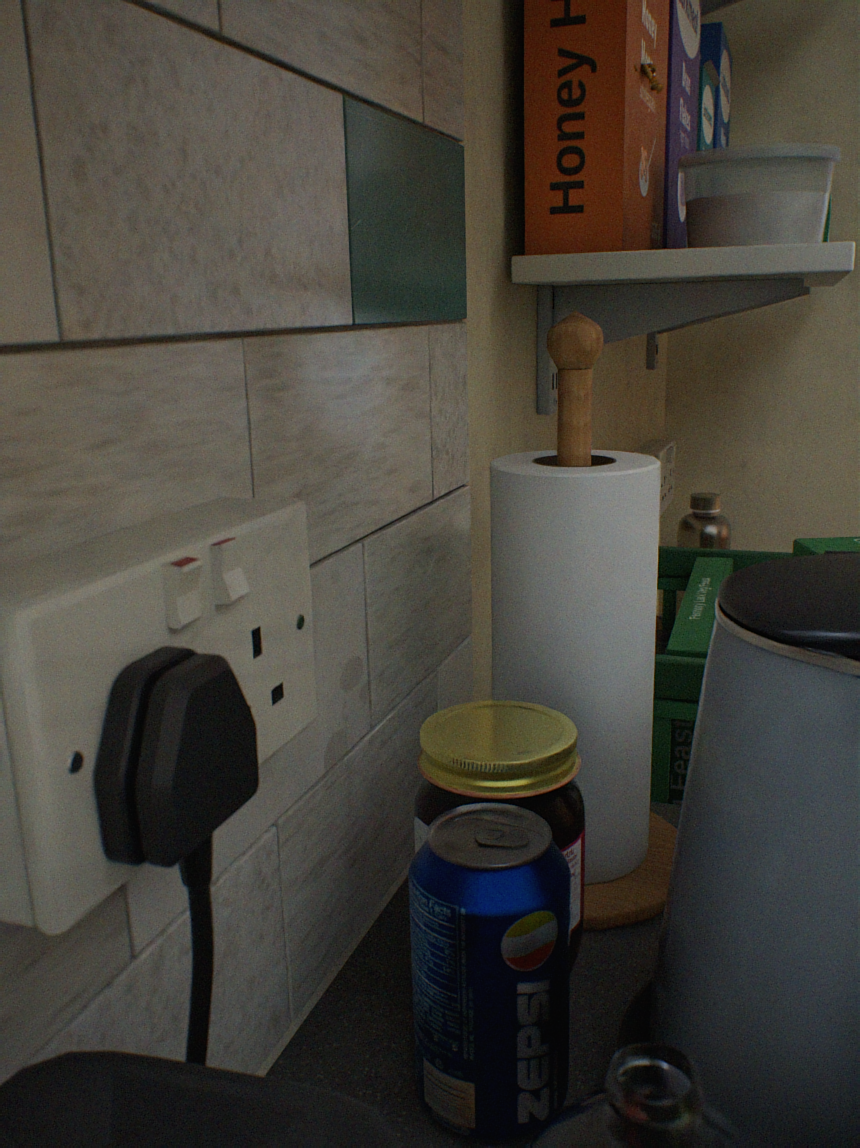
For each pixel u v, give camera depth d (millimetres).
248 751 290
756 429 1520
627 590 515
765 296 756
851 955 312
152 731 256
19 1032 293
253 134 381
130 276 319
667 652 740
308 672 370
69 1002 313
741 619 335
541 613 517
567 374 518
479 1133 388
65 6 284
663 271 659
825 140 1396
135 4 318
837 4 1353
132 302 320
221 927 396
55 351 290
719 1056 349
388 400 520
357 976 499
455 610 642
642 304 788
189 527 320
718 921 347
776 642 321
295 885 455
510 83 707
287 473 424
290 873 450
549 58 673
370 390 498
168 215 335
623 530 506
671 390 1549
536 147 690
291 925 454
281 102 399
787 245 631
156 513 339
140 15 315
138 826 261
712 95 1130
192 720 262
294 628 358
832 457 1493
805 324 1462
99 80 299
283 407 417
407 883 578
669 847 586
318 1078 433
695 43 968
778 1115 333
